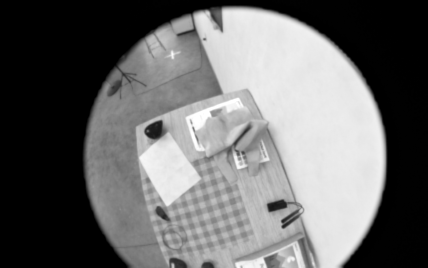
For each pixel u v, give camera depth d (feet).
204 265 1.391
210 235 1.608
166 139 1.900
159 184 1.739
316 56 0.644
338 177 0.853
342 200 0.846
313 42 0.597
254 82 1.823
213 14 2.032
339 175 0.838
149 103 5.350
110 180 4.495
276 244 1.555
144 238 4.031
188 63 5.945
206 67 5.847
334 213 0.969
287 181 1.788
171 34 6.899
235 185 1.766
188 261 1.508
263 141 1.914
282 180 1.790
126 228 4.069
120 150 4.815
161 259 3.868
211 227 1.634
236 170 1.814
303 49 0.713
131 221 4.157
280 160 1.919
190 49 6.274
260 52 1.284
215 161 1.835
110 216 4.128
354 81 0.479
